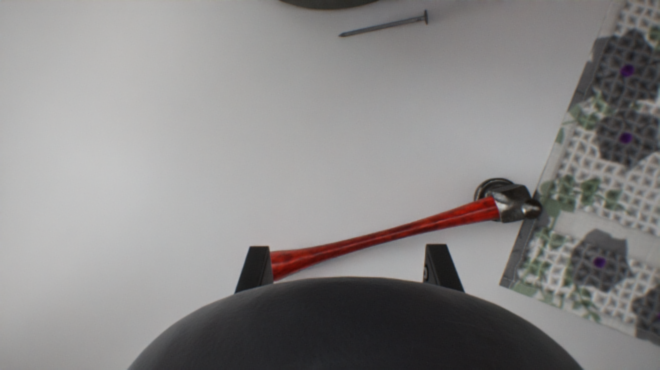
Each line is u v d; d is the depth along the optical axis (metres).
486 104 0.306
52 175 0.331
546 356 0.051
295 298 0.055
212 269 0.322
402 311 0.051
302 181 0.316
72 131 0.330
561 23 0.302
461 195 0.308
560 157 0.300
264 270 0.085
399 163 0.311
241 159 0.320
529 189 0.304
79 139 0.329
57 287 0.331
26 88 0.332
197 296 0.323
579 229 0.299
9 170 0.333
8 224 0.334
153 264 0.325
